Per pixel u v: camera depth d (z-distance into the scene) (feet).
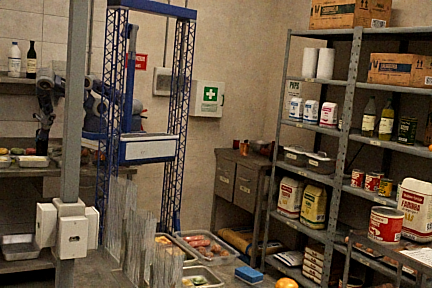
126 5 8.593
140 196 14.129
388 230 7.934
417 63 9.357
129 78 9.828
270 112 15.522
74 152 4.750
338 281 11.805
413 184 8.338
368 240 7.909
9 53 11.116
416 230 8.208
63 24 12.243
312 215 11.843
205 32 14.211
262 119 15.736
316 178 11.467
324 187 12.794
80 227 4.699
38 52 12.075
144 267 5.371
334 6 11.199
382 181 9.920
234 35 14.695
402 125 9.629
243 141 15.529
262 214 15.862
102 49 12.826
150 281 5.217
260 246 13.873
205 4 14.055
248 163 13.388
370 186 10.289
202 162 14.934
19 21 11.744
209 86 14.087
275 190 13.534
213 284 5.758
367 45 12.101
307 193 12.051
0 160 10.278
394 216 7.896
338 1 11.087
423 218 8.102
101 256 6.302
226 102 14.972
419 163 10.800
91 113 9.858
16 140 12.119
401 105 11.220
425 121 10.676
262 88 15.524
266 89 15.605
